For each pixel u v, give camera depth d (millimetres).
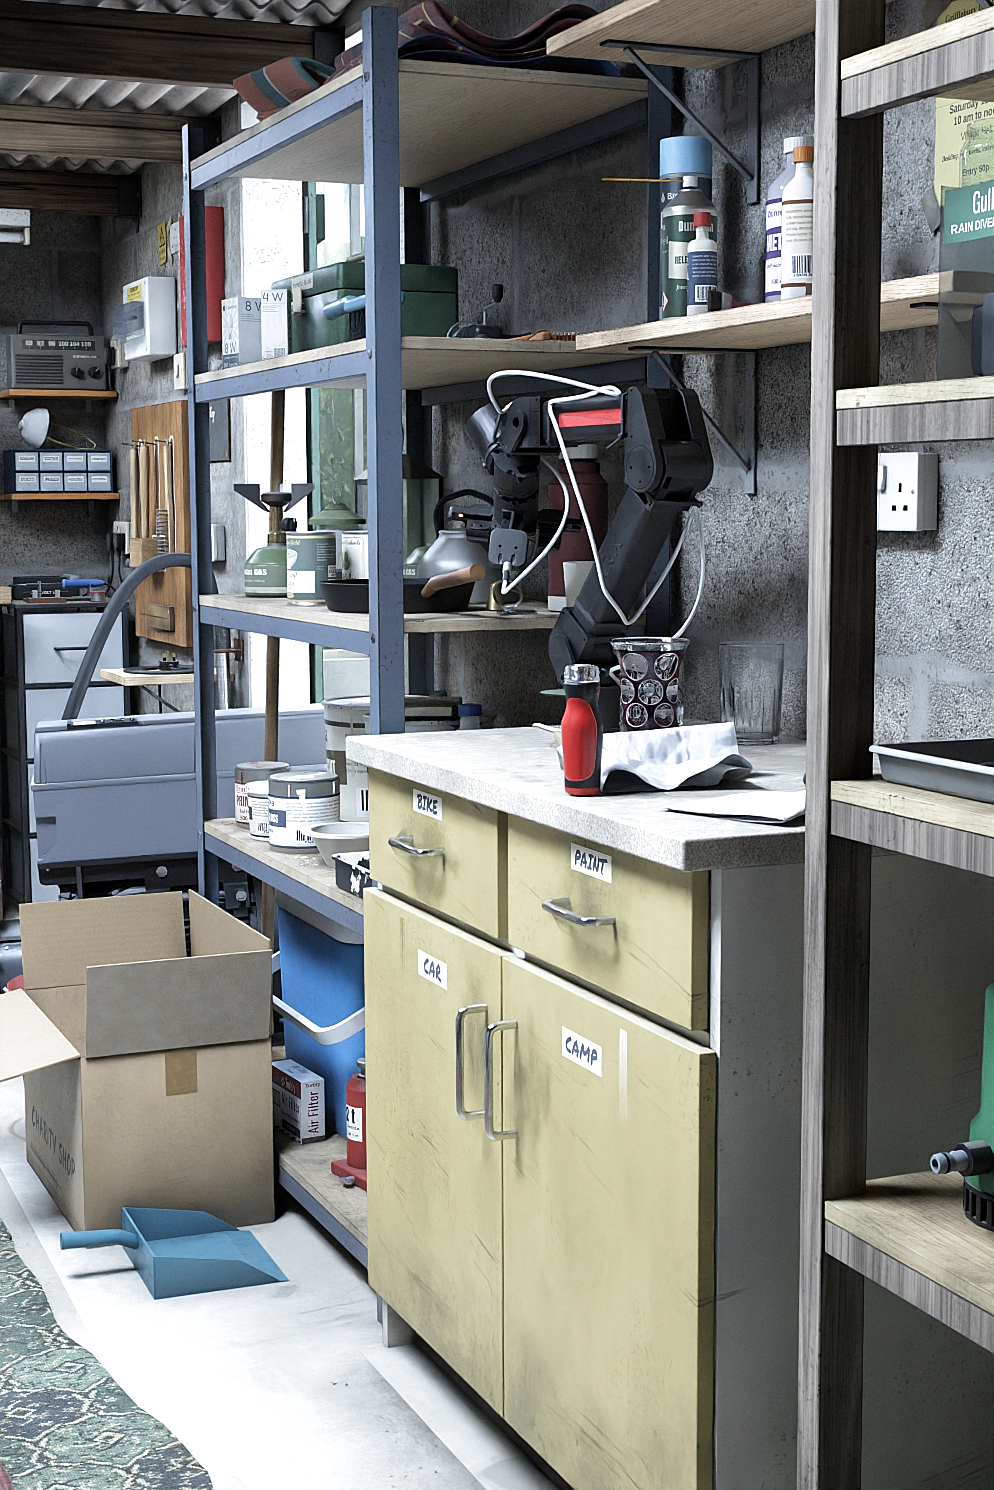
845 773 1736
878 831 1670
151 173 5311
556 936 2115
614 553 2407
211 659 3505
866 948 1763
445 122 2947
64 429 5888
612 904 1993
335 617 2822
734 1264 1881
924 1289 1643
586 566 2743
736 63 2632
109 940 3523
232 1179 3152
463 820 2329
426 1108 2476
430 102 2799
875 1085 1921
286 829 3177
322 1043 3168
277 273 4649
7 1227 3170
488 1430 2468
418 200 3563
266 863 3177
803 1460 1821
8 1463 2374
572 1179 2104
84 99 4577
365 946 2648
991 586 2205
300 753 4120
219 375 3277
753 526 2651
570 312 3111
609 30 2448
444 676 3643
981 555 2219
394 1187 2594
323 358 2814
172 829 4085
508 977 2229
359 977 3180
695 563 2796
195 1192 3131
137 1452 2400
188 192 3377
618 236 2954
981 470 2209
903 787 1689
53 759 4037
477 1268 2353
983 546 2215
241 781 3418
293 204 4646
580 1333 2106
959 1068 1957
